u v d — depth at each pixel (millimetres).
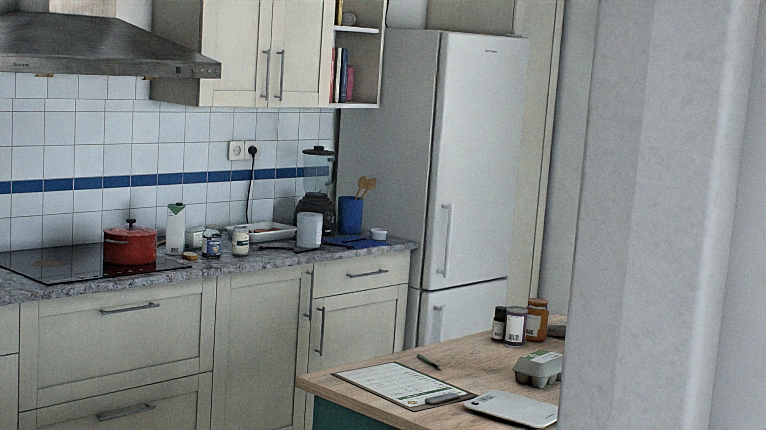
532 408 2586
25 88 3952
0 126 3904
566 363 360
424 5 5485
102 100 4195
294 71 4468
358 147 5036
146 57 3767
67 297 3567
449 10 5395
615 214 341
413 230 4827
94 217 4252
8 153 3943
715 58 312
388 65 4867
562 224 5509
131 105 4295
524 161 5362
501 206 5078
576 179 5432
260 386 4284
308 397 4485
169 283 3865
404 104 4814
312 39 4514
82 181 4187
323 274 4435
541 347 3200
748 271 324
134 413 3794
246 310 4165
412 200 4819
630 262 337
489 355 3077
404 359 2979
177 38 4197
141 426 3884
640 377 337
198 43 4106
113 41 3750
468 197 4882
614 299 342
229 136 4684
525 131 5327
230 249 4332
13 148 3954
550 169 5538
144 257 3905
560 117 5474
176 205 4136
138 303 3789
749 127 321
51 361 3569
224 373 4125
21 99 3947
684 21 318
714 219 318
